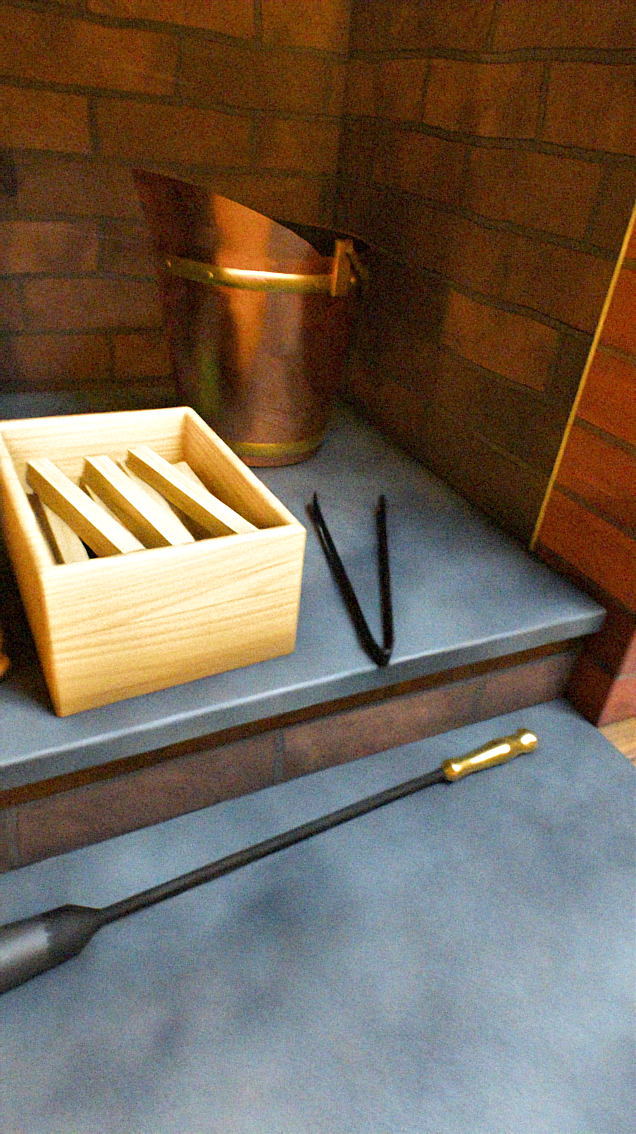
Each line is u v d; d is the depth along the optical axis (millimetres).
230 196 1062
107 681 542
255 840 623
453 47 831
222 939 549
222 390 873
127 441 727
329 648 639
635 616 714
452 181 867
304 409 909
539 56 721
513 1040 511
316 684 602
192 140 1004
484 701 756
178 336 867
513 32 747
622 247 666
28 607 593
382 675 634
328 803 663
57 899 563
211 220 748
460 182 855
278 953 545
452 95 845
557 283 742
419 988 534
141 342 1115
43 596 480
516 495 845
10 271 990
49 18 874
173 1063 478
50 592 480
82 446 707
